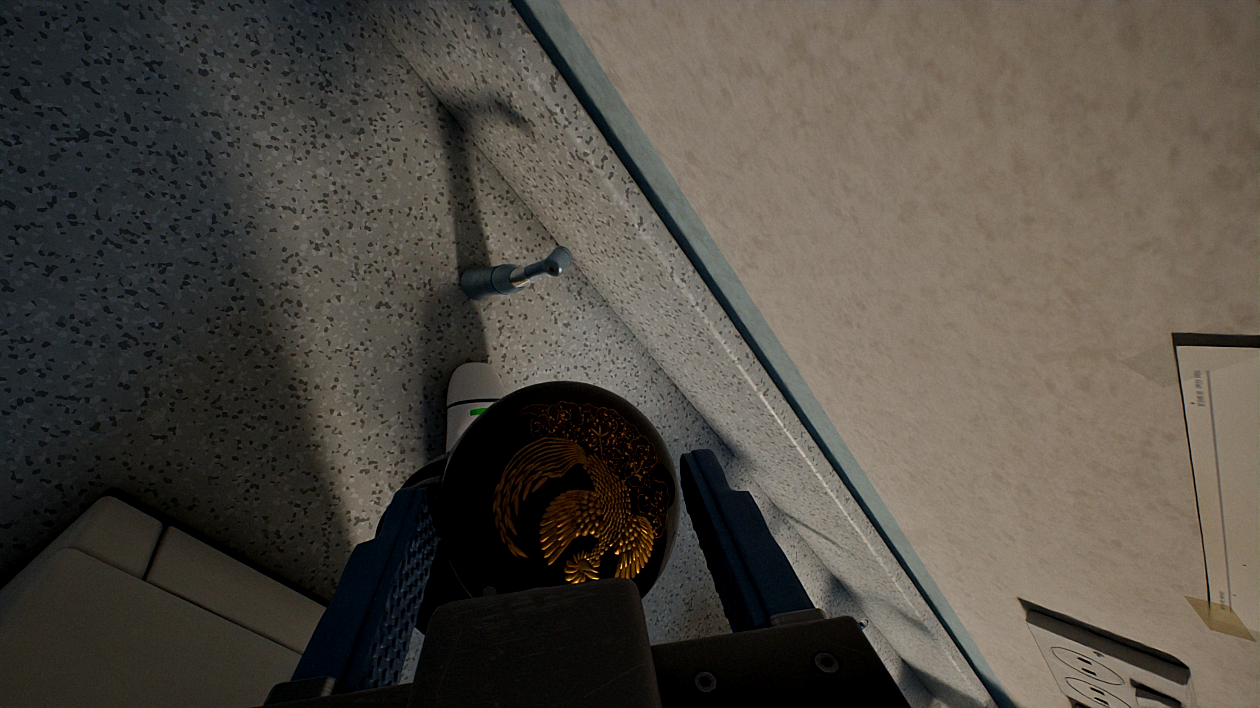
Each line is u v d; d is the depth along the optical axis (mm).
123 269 236
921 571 486
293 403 278
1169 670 344
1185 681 337
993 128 167
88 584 167
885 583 484
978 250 203
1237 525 227
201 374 255
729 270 308
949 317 237
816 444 384
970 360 249
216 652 182
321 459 287
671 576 439
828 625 96
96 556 185
